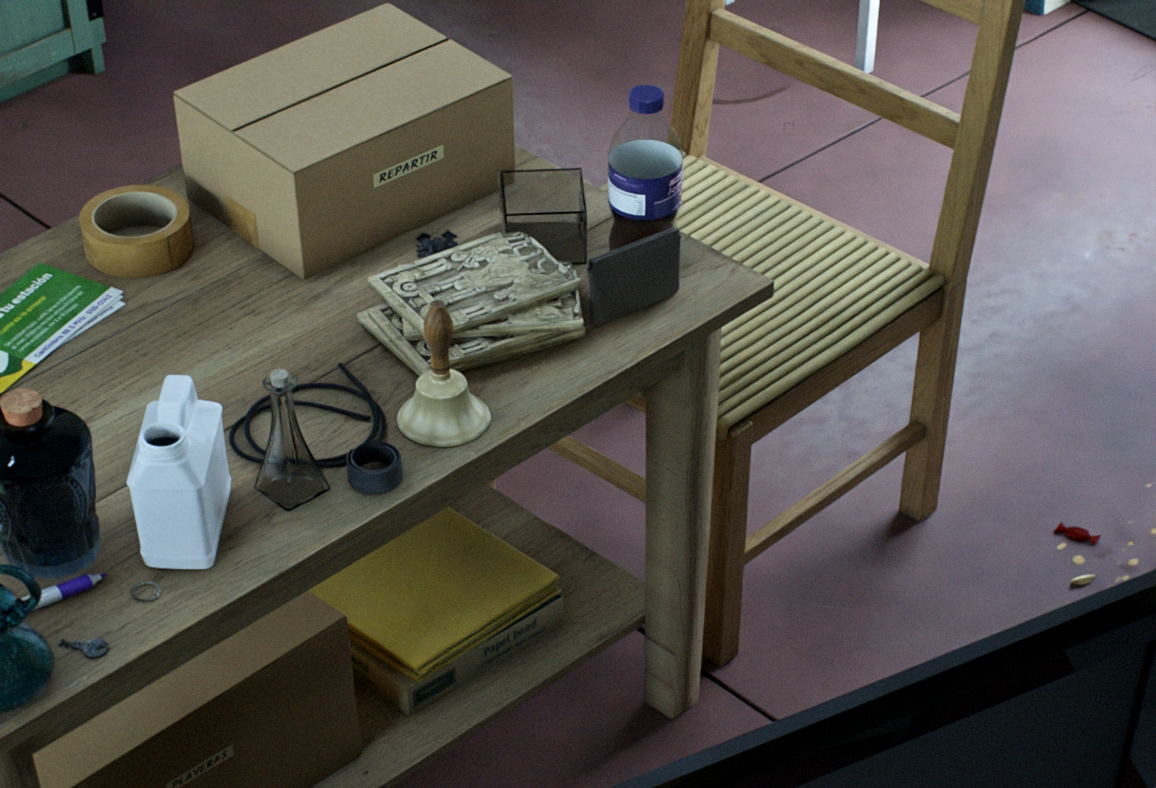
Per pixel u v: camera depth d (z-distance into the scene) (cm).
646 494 304.5
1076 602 249.4
